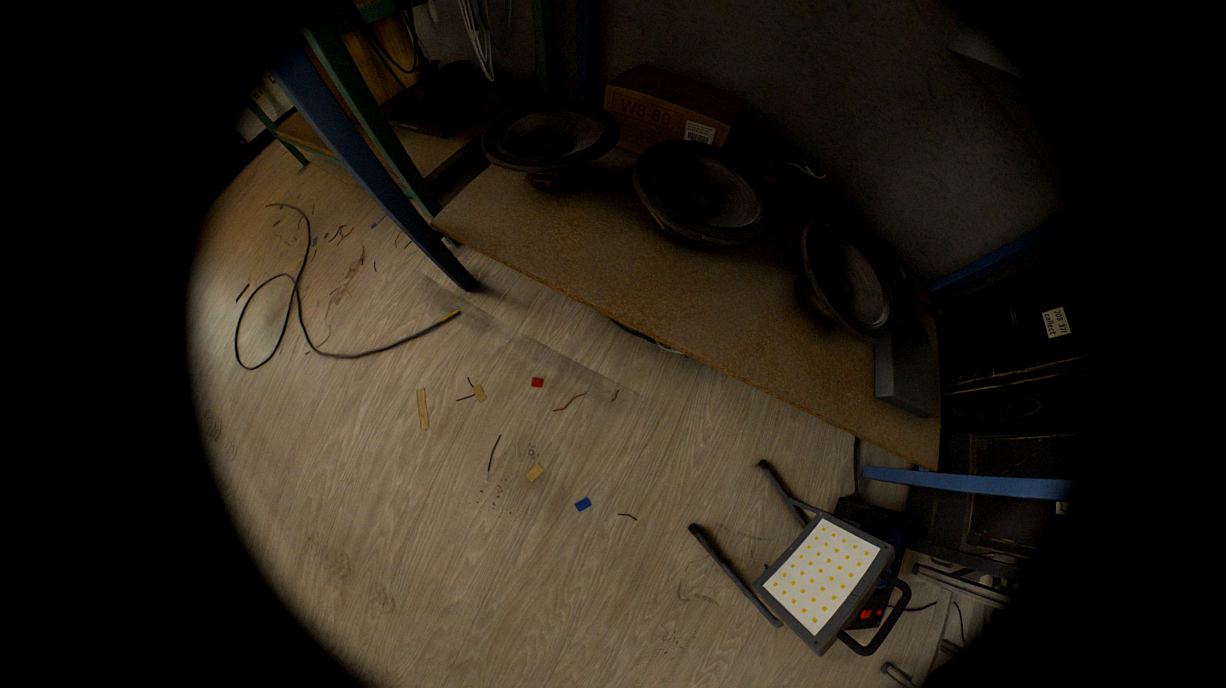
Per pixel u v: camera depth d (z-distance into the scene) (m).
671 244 0.376
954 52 0.127
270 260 0.392
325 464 0.302
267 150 0.517
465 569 0.312
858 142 0.370
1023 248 0.253
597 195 0.387
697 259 0.374
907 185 0.374
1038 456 0.209
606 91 0.340
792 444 0.501
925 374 0.344
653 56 0.396
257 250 0.385
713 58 0.361
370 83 0.358
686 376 0.516
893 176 0.380
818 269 0.281
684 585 0.368
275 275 0.381
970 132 0.217
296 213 0.460
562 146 0.326
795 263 0.412
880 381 0.345
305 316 0.385
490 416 0.425
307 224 0.453
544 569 0.344
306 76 0.078
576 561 0.360
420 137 0.388
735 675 0.288
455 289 0.493
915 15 0.143
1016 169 0.195
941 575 0.322
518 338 0.484
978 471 0.332
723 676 0.287
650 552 0.386
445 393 0.420
